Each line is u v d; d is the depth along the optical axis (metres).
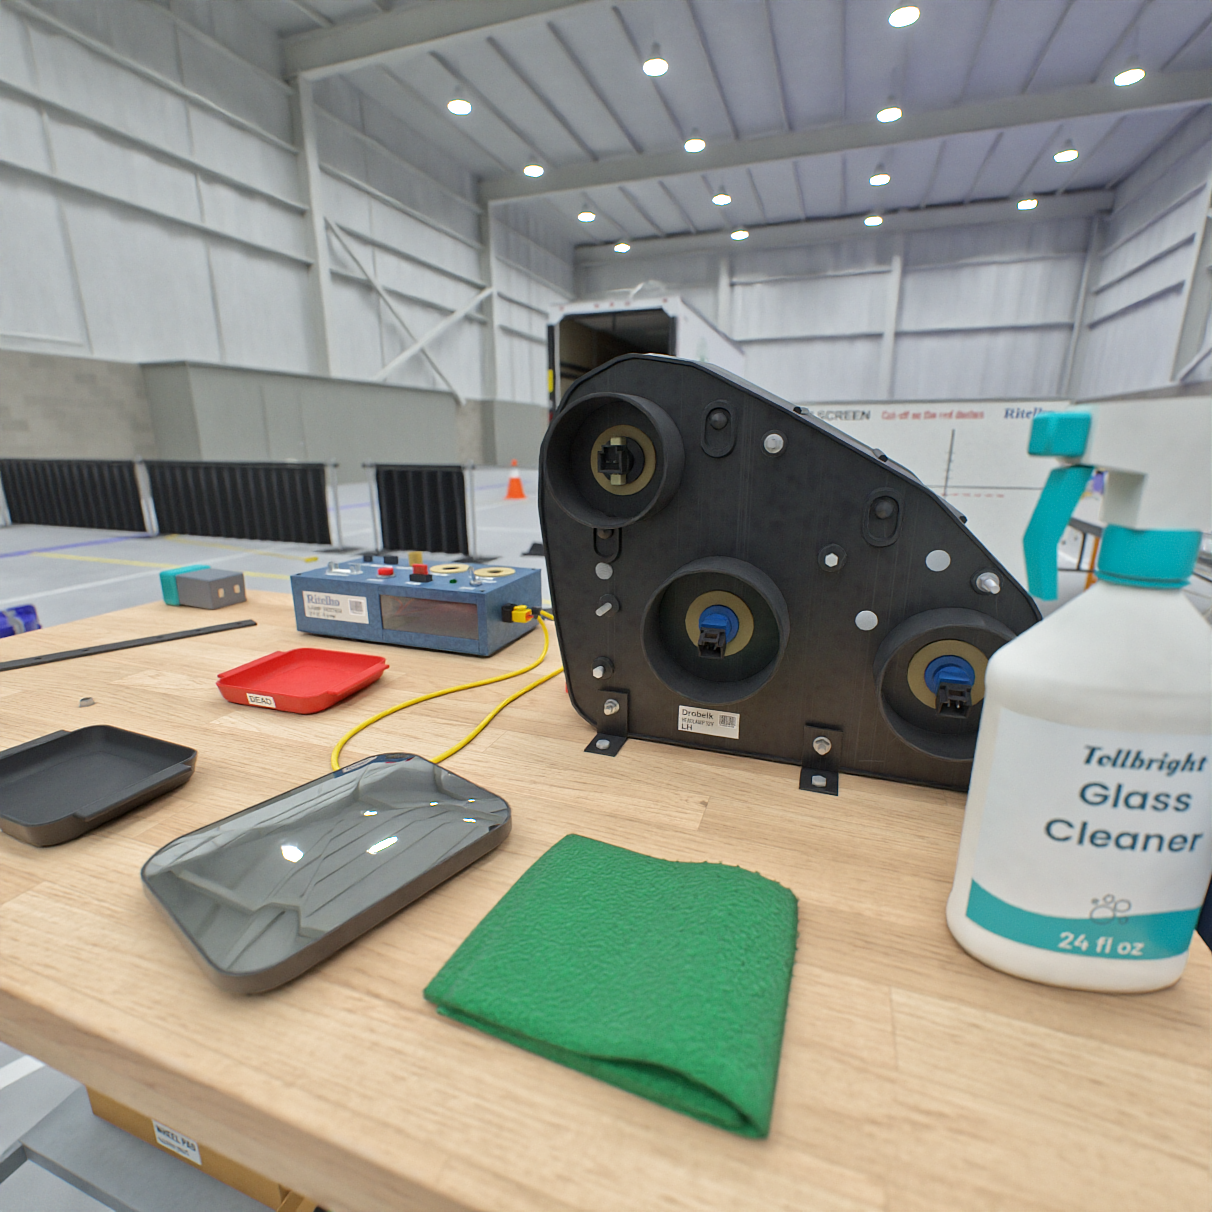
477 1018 0.280
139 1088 0.279
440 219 20.263
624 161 20.282
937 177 22.221
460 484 5.774
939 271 25.603
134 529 7.475
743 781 0.480
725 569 0.444
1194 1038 0.275
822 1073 0.260
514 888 0.354
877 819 0.432
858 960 0.316
